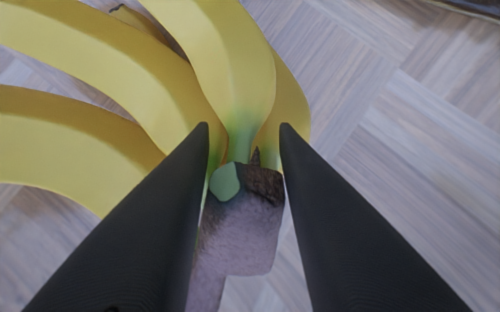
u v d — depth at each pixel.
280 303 0.206
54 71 0.225
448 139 0.209
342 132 0.212
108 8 0.227
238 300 0.208
